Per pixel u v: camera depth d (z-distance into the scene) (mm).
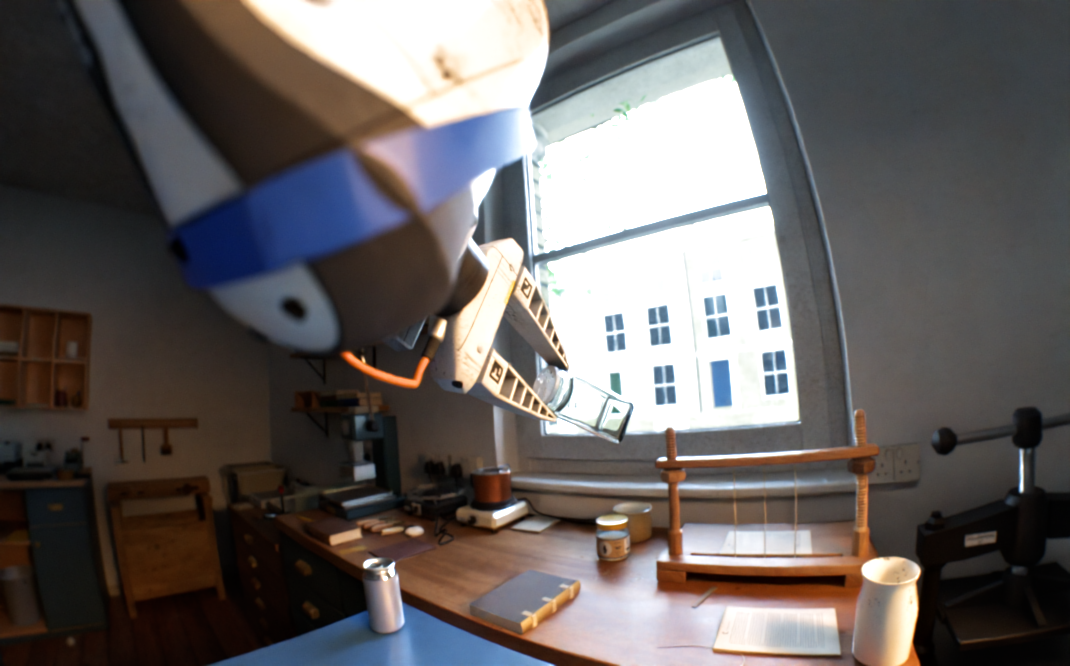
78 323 1729
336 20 72
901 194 789
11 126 916
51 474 1214
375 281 88
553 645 578
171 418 2272
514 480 1411
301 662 472
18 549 1106
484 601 710
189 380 2436
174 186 66
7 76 693
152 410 2155
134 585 1528
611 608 685
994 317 634
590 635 599
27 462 1202
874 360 825
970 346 672
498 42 116
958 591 505
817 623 481
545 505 1358
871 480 776
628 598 716
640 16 1297
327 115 66
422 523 1306
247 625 1762
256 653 467
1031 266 568
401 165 79
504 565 938
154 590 1628
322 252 74
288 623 1293
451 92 96
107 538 1677
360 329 98
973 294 671
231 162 61
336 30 71
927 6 685
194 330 2513
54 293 1583
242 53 54
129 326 2068
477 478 1281
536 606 682
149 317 2207
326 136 66
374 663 501
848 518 822
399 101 82
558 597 715
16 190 1301
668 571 763
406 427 1823
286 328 93
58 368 1578
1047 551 468
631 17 1303
